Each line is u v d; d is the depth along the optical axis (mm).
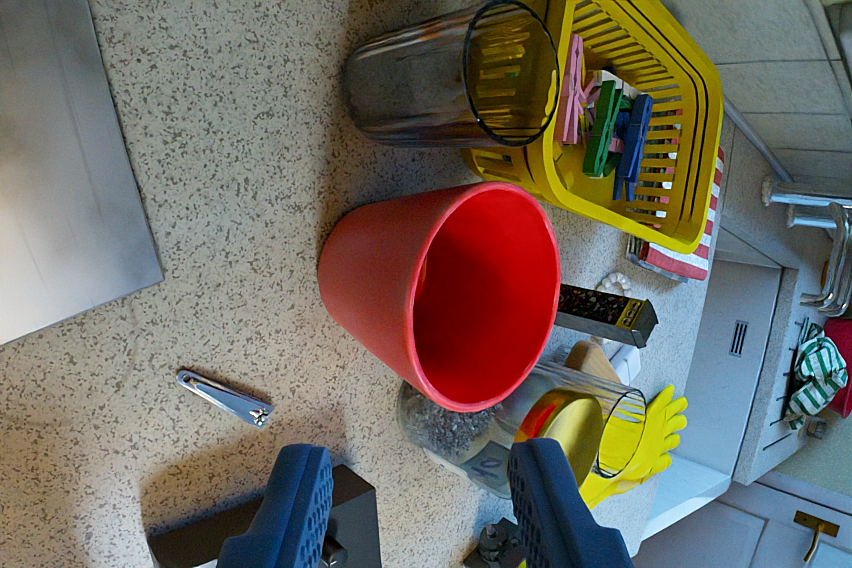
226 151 258
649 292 567
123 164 219
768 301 1079
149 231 232
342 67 290
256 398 291
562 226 443
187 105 241
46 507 225
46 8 186
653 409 594
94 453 238
